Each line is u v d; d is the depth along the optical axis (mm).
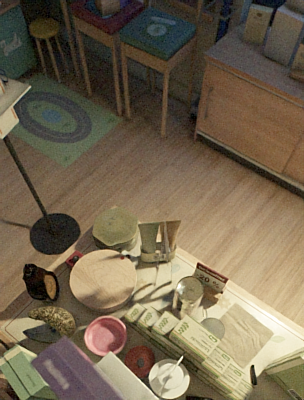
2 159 1810
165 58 1441
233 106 1518
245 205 1689
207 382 540
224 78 1439
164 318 493
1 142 1857
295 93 1294
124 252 631
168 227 551
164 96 1617
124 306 619
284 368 499
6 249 1595
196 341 441
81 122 1913
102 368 412
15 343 578
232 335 597
